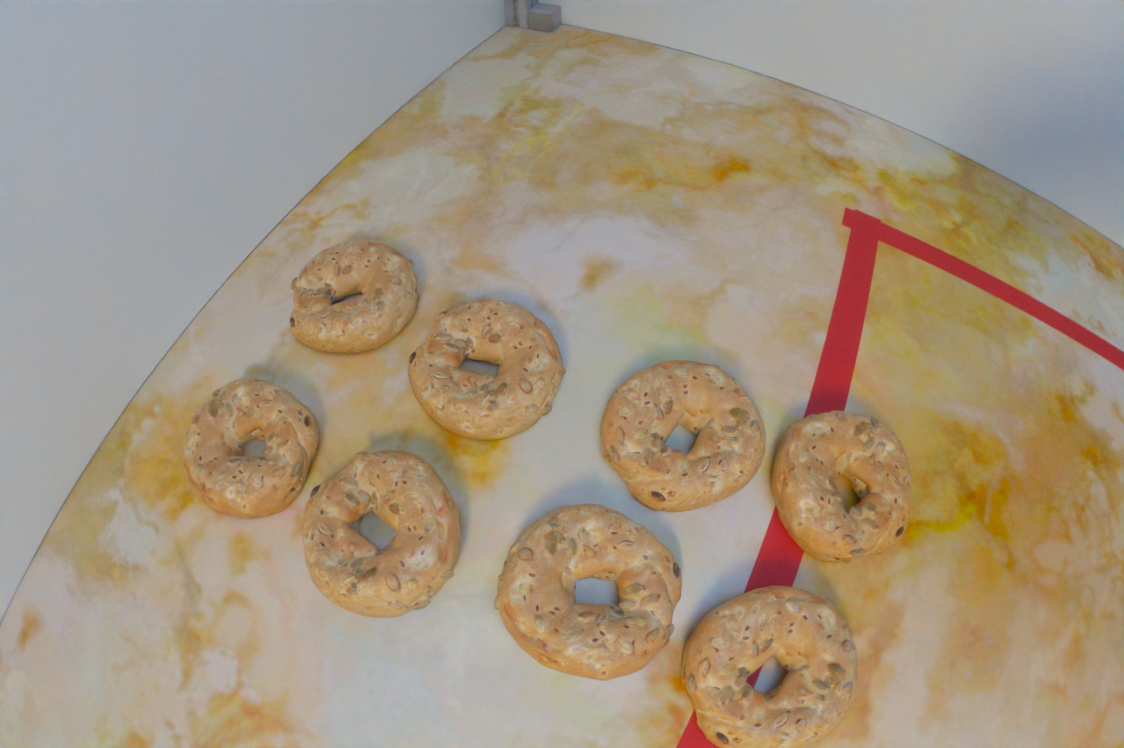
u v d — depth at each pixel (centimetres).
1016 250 45.8
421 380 35.3
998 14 38.8
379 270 39.2
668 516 33.6
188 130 33.3
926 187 49.6
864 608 30.4
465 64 58.8
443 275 42.8
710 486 32.0
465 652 29.6
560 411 37.1
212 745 25.7
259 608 30.3
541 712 28.0
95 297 31.3
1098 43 33.9
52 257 26.8
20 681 25.4
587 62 58.7
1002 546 31.7
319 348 38.1
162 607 29.7
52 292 27.7
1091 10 32.0
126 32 24.8
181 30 28.5
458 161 49.6
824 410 37.0
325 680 28.4
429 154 50.3
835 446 32.8
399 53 50.2
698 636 27.9
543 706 28.2
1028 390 37.8
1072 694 25.7
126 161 29.6
